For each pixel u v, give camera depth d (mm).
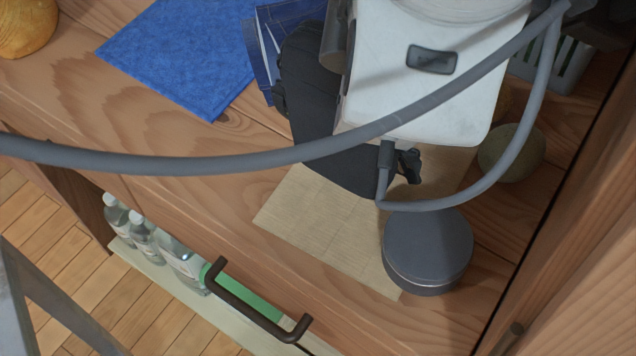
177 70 692
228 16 742
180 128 649
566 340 272
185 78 684
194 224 631
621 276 212
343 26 311
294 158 149
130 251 1424
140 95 678
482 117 235
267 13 717
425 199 536
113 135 646
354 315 527
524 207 577
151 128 650
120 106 670
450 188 587
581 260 262
